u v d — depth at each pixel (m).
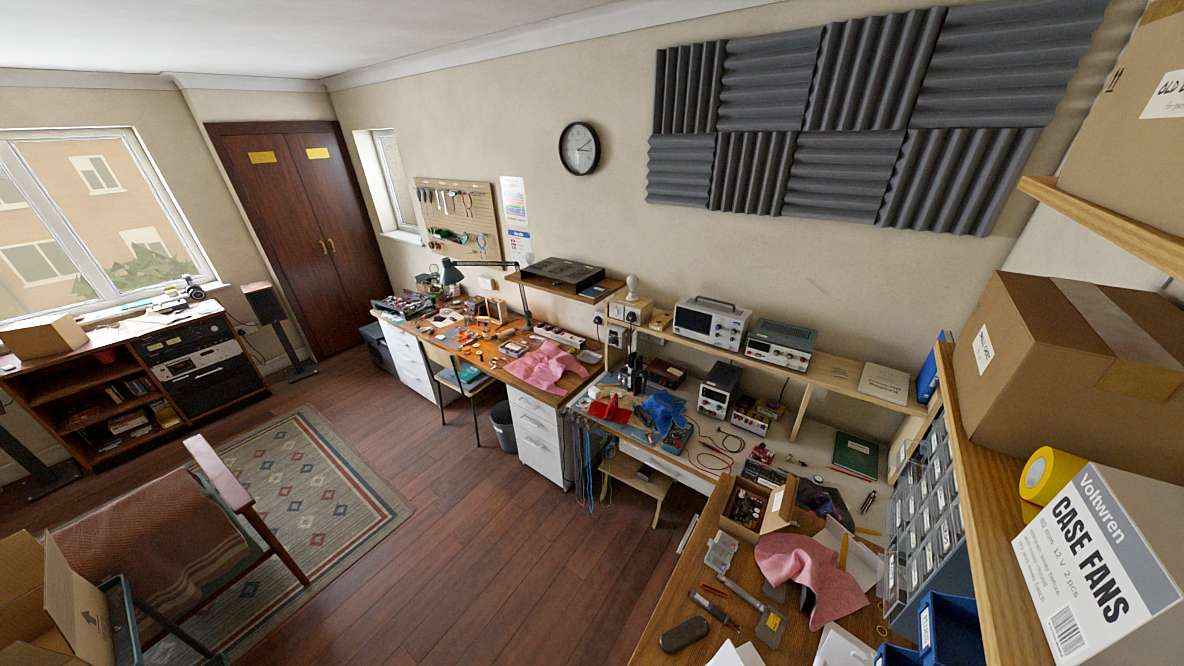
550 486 2.260
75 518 2.152
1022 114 0.958
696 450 1.542
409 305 2.803
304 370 3.418
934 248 1.203
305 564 1.884
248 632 1.627
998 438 0.485
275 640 1.602
